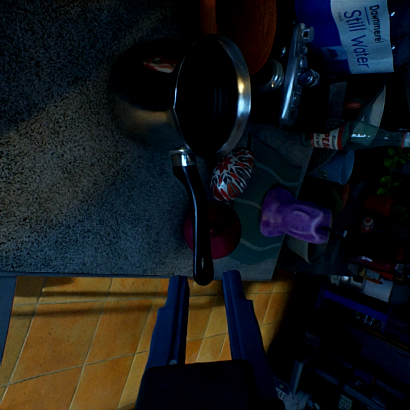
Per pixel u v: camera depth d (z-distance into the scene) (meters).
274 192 0.574
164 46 0.255
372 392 3.846
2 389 1.240
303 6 0.454
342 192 1.051
